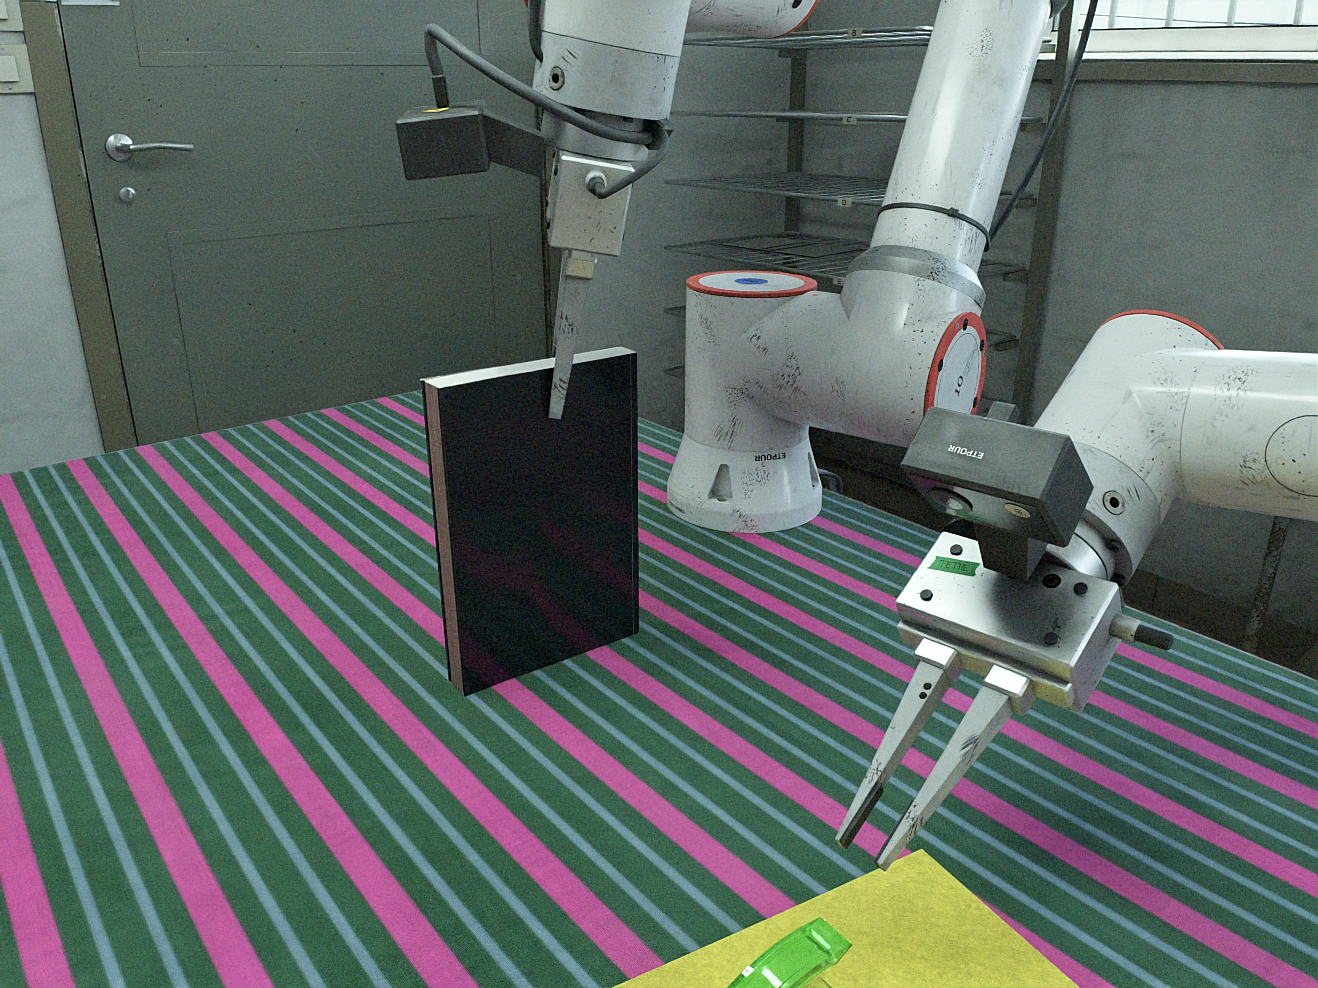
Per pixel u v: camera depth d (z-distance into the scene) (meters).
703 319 0.854
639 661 0.690
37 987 0.428
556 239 0.545
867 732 0.612
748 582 0.800
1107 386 0.495
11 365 1.761
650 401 2.778
